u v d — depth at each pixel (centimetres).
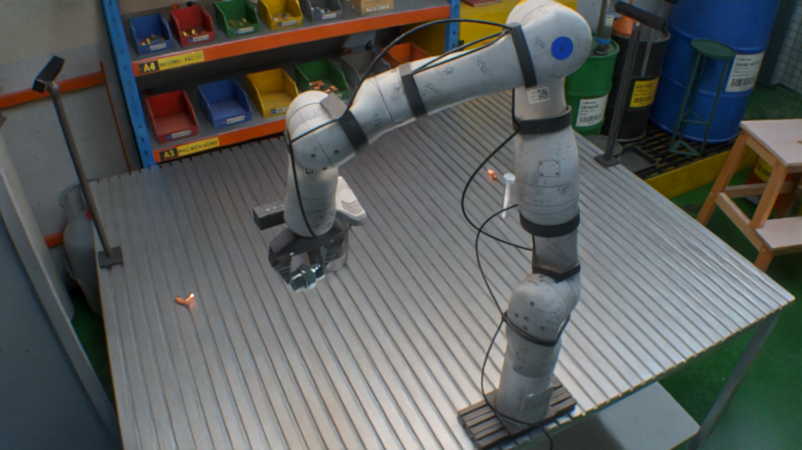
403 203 171.7
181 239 159.3
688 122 333.9
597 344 131.3
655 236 161.8
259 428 114.6
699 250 158.4
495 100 225.7
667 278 148.5
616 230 163.8
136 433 112.3
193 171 183.2
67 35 203.2
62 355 125.3
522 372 102.2
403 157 191.0
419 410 118.1
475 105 220.9
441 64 68.5
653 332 134.1
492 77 72.0
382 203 173.5
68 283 258.4
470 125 208.6
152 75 227.5
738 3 286.7
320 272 100.5
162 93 225.2
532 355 98.6
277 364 125.7
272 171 183.7
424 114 74.3
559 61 71.6
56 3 195.3
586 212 169.9
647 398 194.1
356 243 157.5
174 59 178.9
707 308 140.1
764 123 257.0
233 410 116.4
